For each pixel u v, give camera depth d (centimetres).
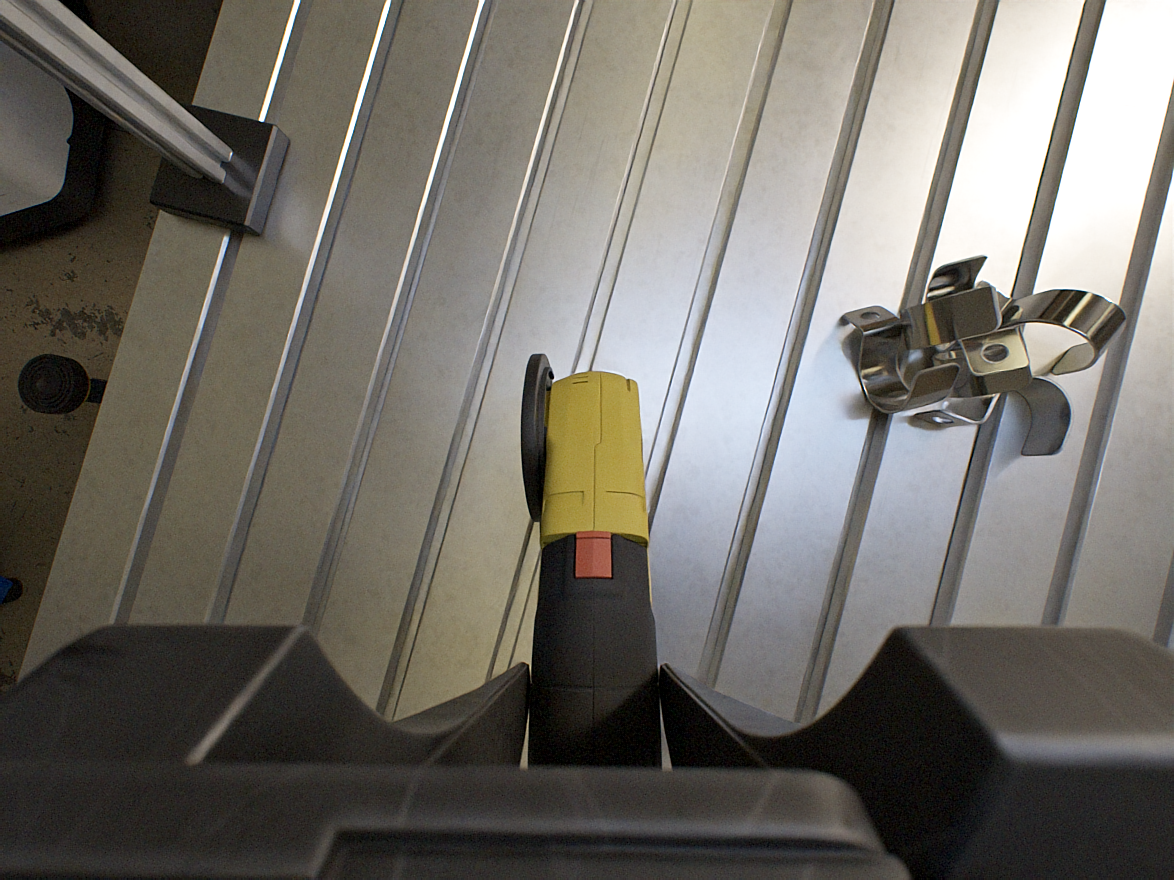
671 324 24.7
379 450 25.2
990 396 22.1
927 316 20.5
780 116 24.9
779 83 25.0
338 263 25.8
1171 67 24.0
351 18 26.3
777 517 24.1
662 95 26.5
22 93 99.3
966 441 23.8
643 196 25.1
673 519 24.3
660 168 25.1
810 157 24.7
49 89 103.1
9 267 119.3
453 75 25.9
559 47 25.7
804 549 23.9
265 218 25.9
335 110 26.1
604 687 12.1
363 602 24.9
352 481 26.1
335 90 26.2
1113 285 23.7
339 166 26.1
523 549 24.7
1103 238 23.8
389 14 26.6
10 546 116.2
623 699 12.0
